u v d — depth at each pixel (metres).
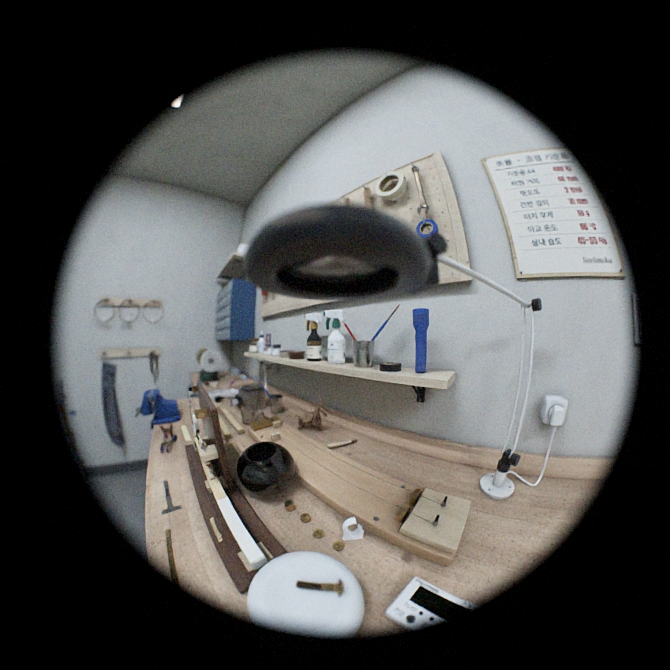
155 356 1.128
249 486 0.289
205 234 1.430
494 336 0.385
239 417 0.735
